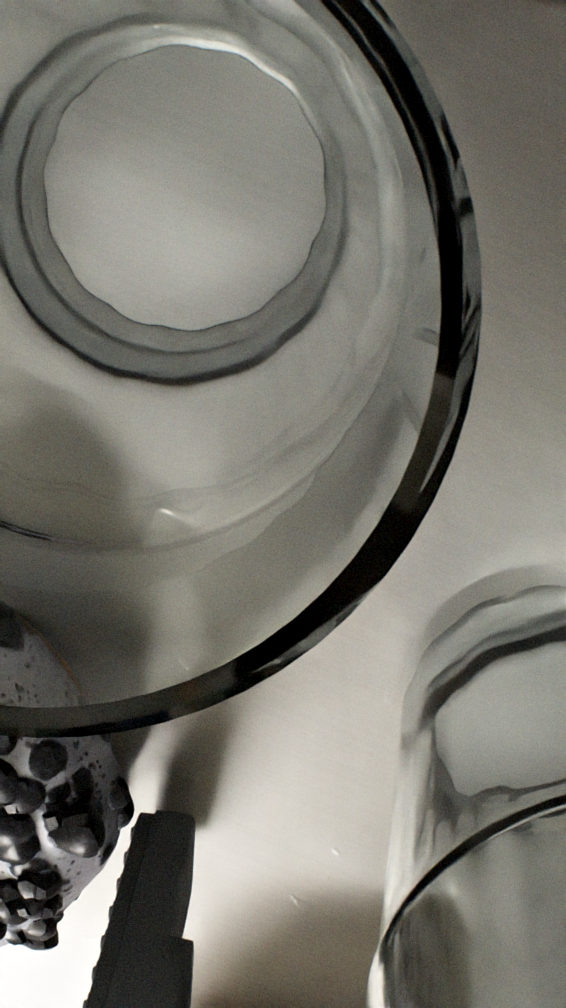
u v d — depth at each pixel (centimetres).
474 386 21.4
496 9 18.6
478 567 22.9
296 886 26.7
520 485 22.1
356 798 25.5
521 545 22.6
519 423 21.6
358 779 25.3
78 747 23.6
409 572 23.2
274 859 26.5
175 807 26.4
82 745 23.7
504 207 20.0
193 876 27.1
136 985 20.5
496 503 22.3
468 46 18.9
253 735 25.3
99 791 24.0
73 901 26.4
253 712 25.1
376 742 24.9
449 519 22.6
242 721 25.2
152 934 21.7
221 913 27.4
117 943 21.6
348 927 27.0
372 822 25.7
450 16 18.8
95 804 23.6
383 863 26.1
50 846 23.8
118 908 22.4
